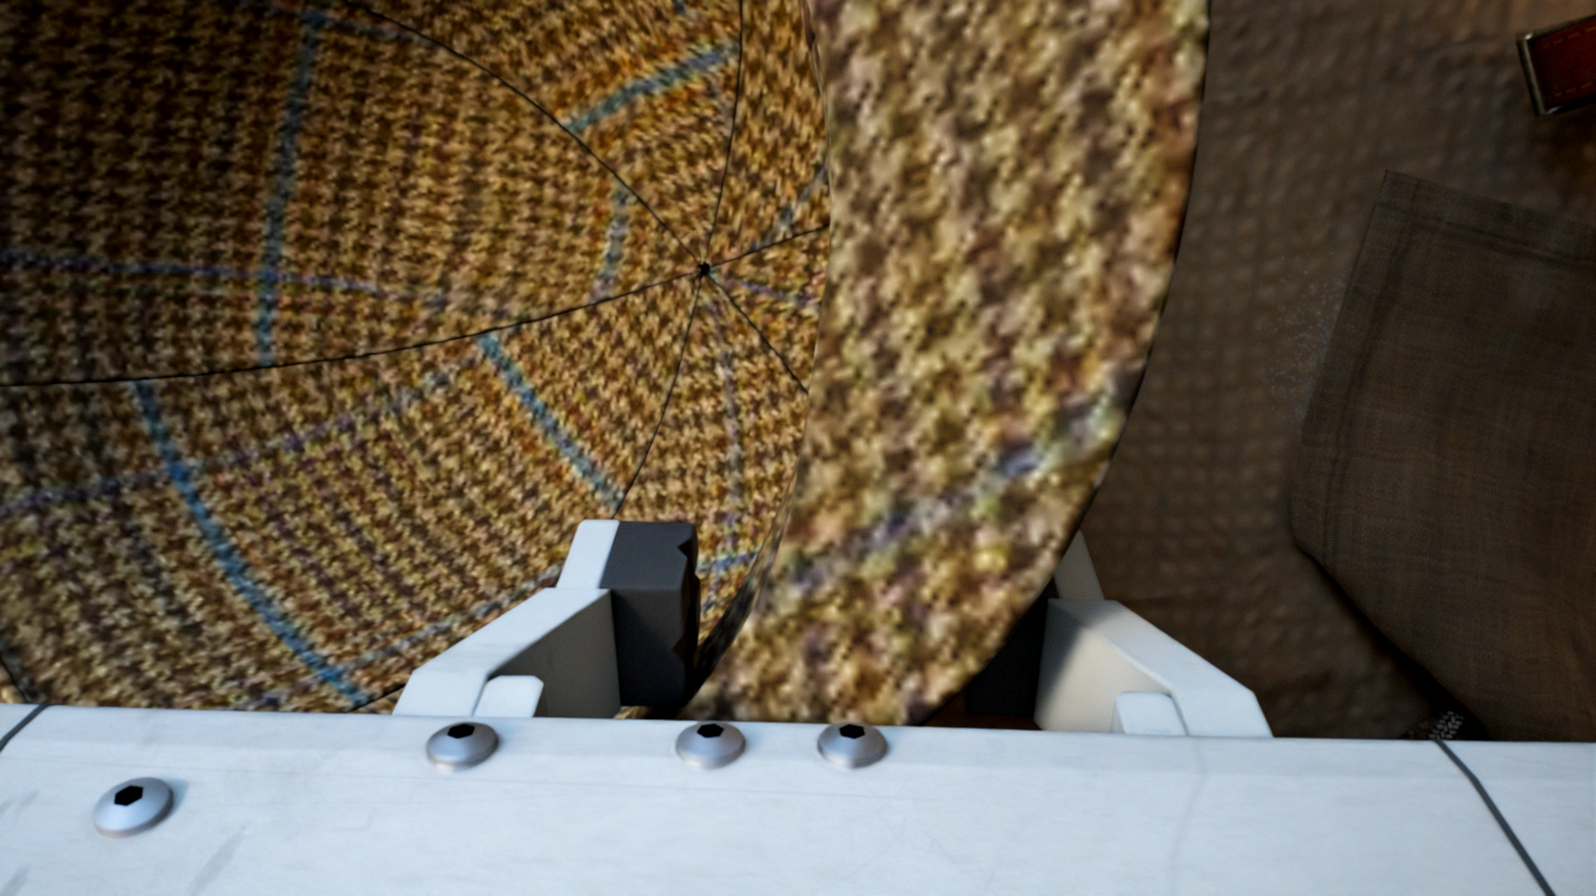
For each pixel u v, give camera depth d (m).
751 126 0.262
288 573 0.257
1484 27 0.285
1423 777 0.097
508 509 0.283
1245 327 0.293
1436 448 0.290
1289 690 0.303
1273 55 0.286
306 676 0.237
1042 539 0.117
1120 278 0.111
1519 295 0.290
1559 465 0.293
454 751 0.098
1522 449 0.292
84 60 0.237
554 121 0.279
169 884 0.089
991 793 0.096
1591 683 0.282
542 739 0.102
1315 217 0.290
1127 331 0.111
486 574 0.271
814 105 0.252
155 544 0.246
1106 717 0.129
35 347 0.240
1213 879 0.088
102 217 0.251
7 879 0.089
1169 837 0.092
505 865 0.090
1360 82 0.287
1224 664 0.302
